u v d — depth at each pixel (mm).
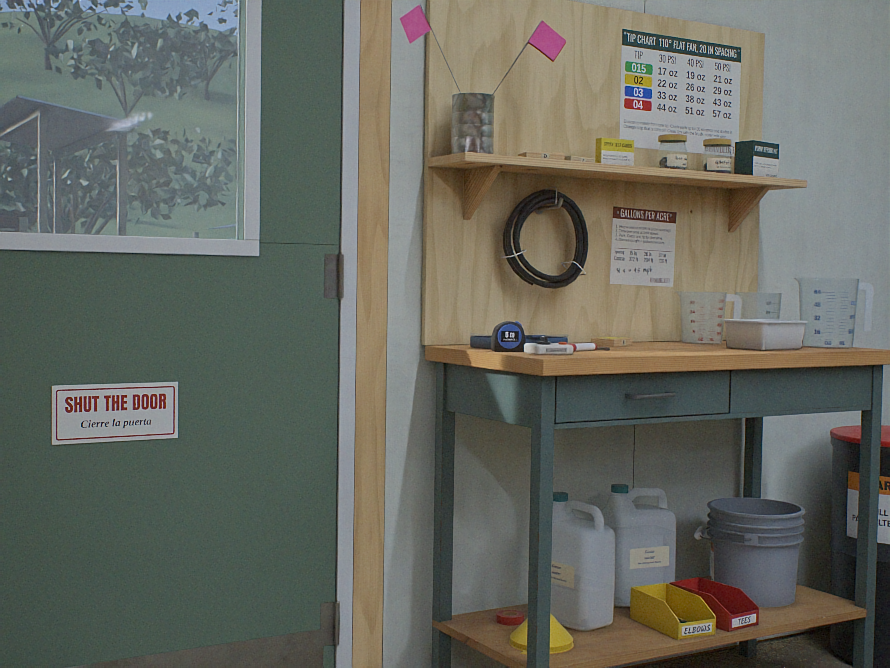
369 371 2694
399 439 2743
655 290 3091
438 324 2759
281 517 2602
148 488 2446
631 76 3014
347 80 2626
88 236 2352
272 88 2541
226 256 2507
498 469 2890
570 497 3007
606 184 2991
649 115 3051
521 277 2831
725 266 3214
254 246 2533
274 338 2572
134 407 2419
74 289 2348
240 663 2568
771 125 3304
